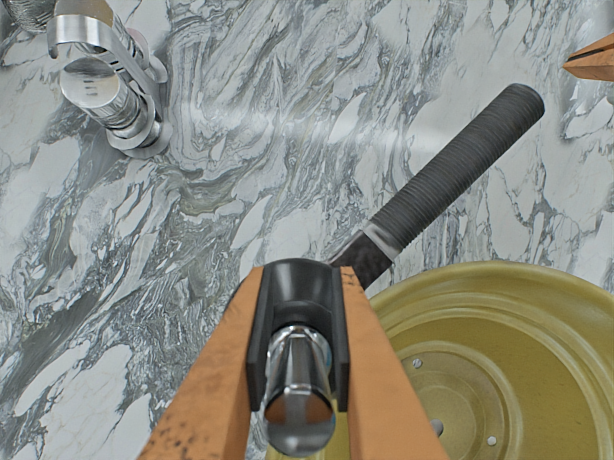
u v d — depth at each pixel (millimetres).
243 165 418
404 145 429
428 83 434
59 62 414
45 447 392
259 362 83
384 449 59
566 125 440
